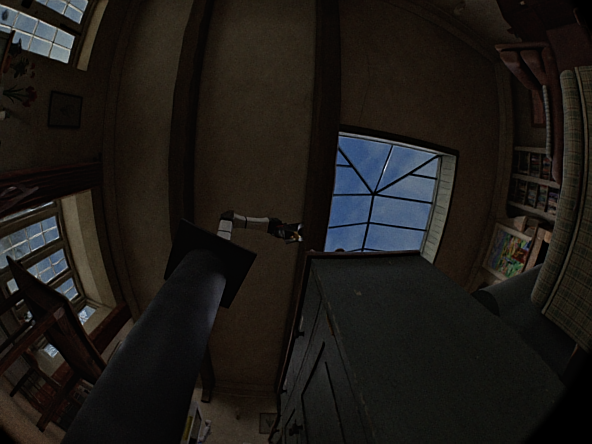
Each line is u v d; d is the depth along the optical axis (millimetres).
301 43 2098
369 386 180
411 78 2156
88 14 1288
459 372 144
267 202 2485
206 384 3008
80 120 1676
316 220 2260
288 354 670
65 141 1497
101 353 1596
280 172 2415
